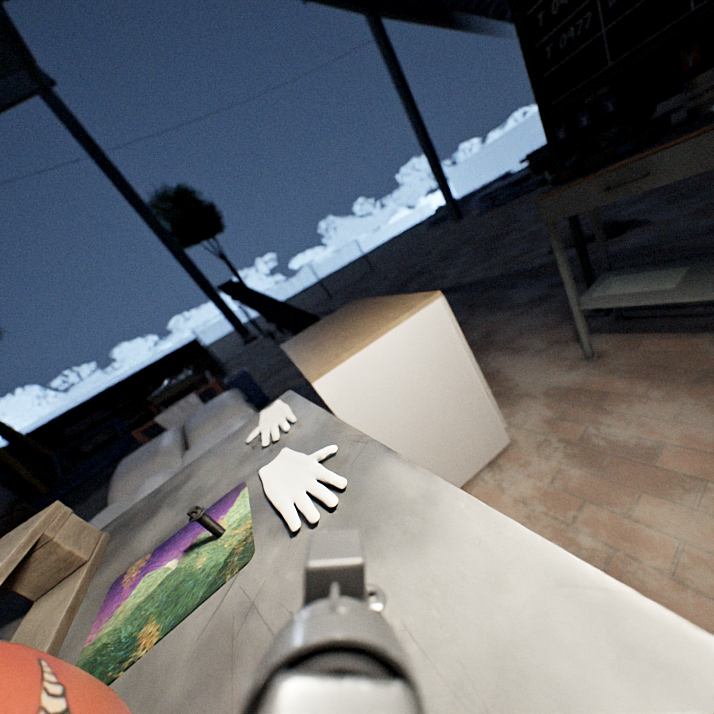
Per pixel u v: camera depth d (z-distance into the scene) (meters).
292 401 0.838
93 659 0.368
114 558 0.565
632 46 1.129
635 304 1.244
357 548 0.157
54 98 8.389
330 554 0.151
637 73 1.161
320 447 0.545
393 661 0.109
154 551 0.513
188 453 1.513
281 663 0.105
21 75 8.046
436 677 0.204
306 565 0.144
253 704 0.105
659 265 1.398
